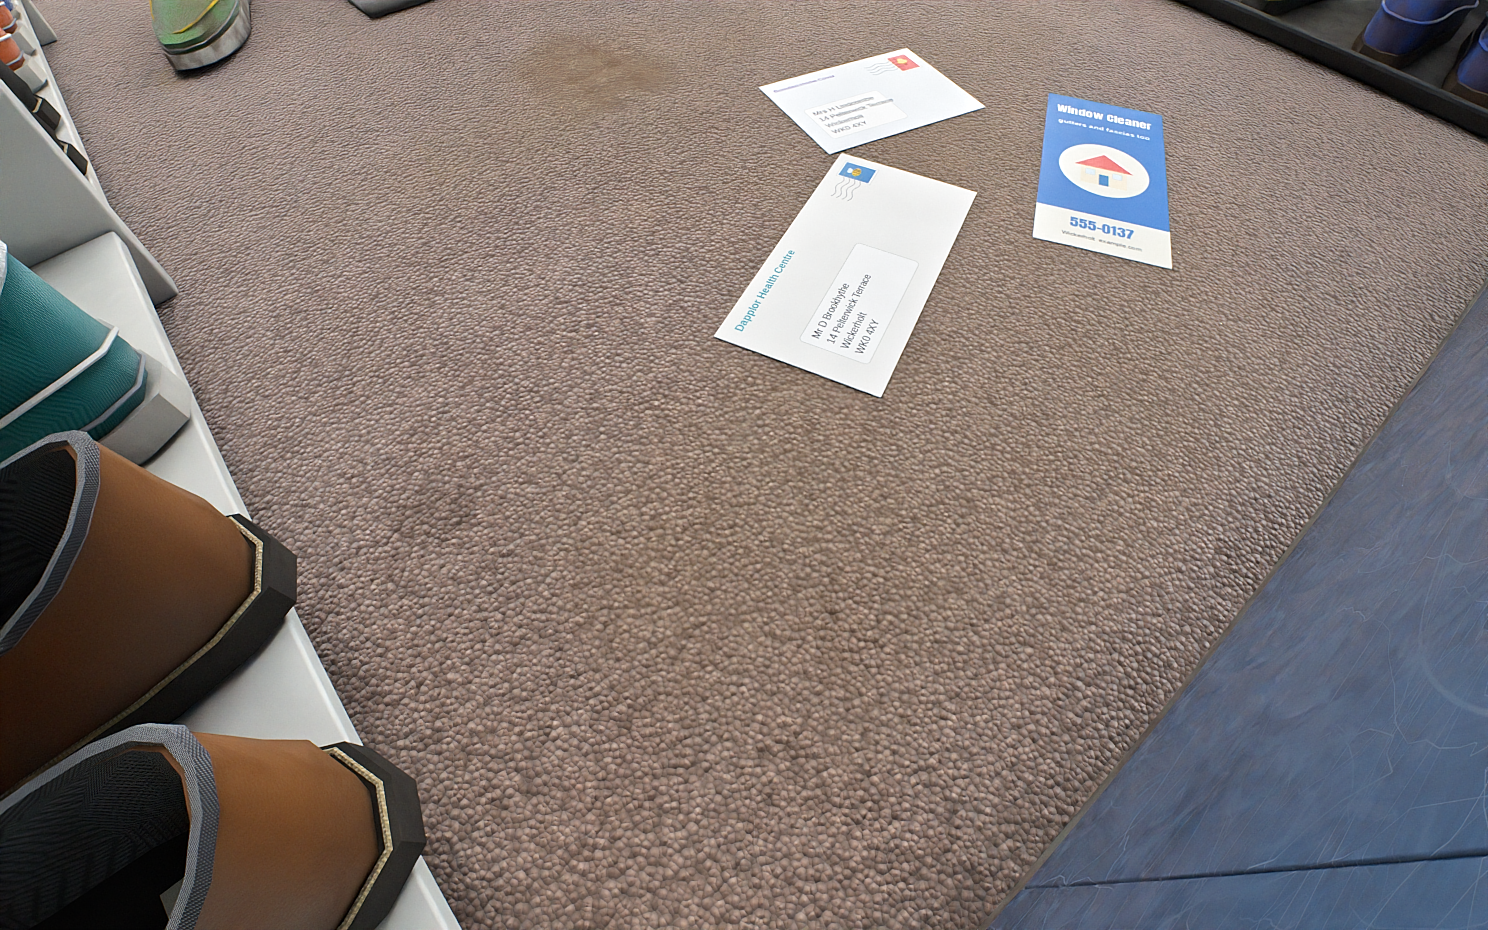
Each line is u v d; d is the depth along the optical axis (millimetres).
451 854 283
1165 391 415
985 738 308
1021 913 232
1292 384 419
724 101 587
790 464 387
